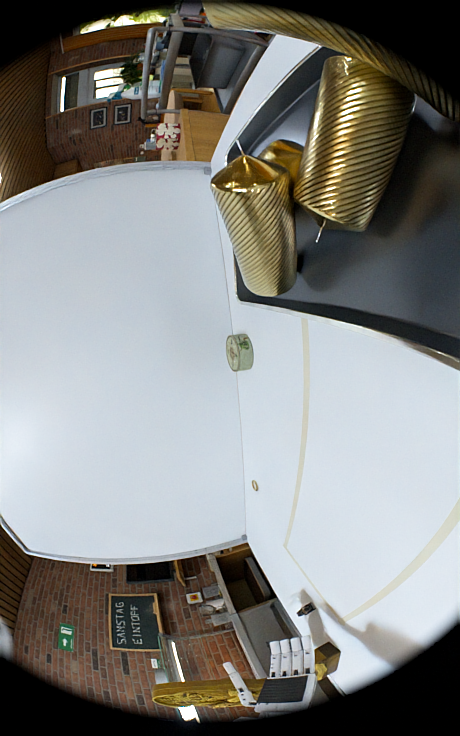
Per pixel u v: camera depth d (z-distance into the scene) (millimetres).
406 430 109
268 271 185
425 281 80
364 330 121
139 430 459
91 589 854
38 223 325
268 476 382
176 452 489
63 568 986
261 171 100
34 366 377
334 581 149
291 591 260
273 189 106
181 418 480
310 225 177
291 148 107
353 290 150
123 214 383
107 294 404
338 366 186
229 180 110
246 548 979
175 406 473
